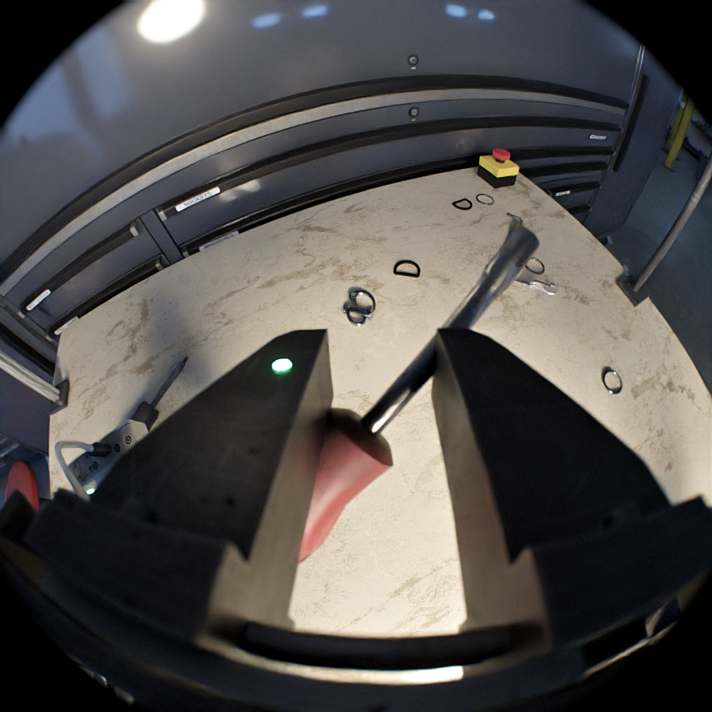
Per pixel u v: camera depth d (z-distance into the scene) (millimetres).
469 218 559
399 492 340
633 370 375
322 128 538
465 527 51
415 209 581
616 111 662
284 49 368
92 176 387
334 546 315
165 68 305
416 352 427
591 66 489
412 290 480
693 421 312
